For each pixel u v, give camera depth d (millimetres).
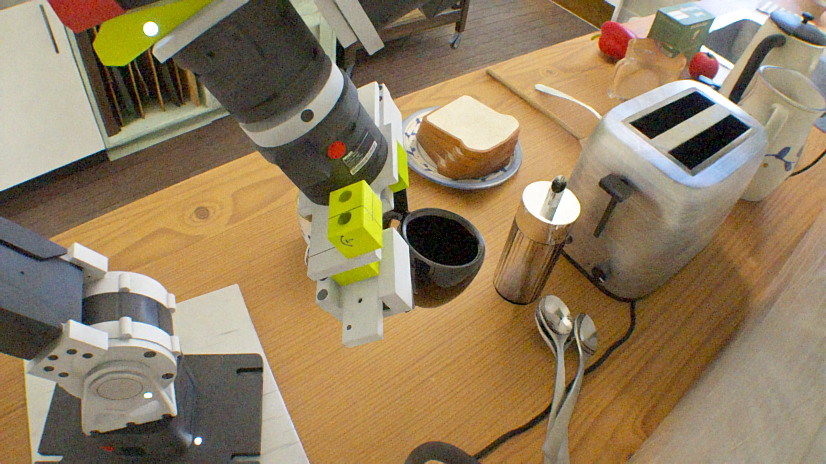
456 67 2686
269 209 674
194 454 438
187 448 438
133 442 400
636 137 551
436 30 2942
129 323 327
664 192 517
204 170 1981
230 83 213
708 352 600
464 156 706
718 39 1353
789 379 207
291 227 658
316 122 250
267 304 580
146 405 389
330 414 504
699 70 1035
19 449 430
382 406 516
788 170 741
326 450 479
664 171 517
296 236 650
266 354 539
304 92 240
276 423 479
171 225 637
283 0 224
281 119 247
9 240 282
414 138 783
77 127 1721
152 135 2016
